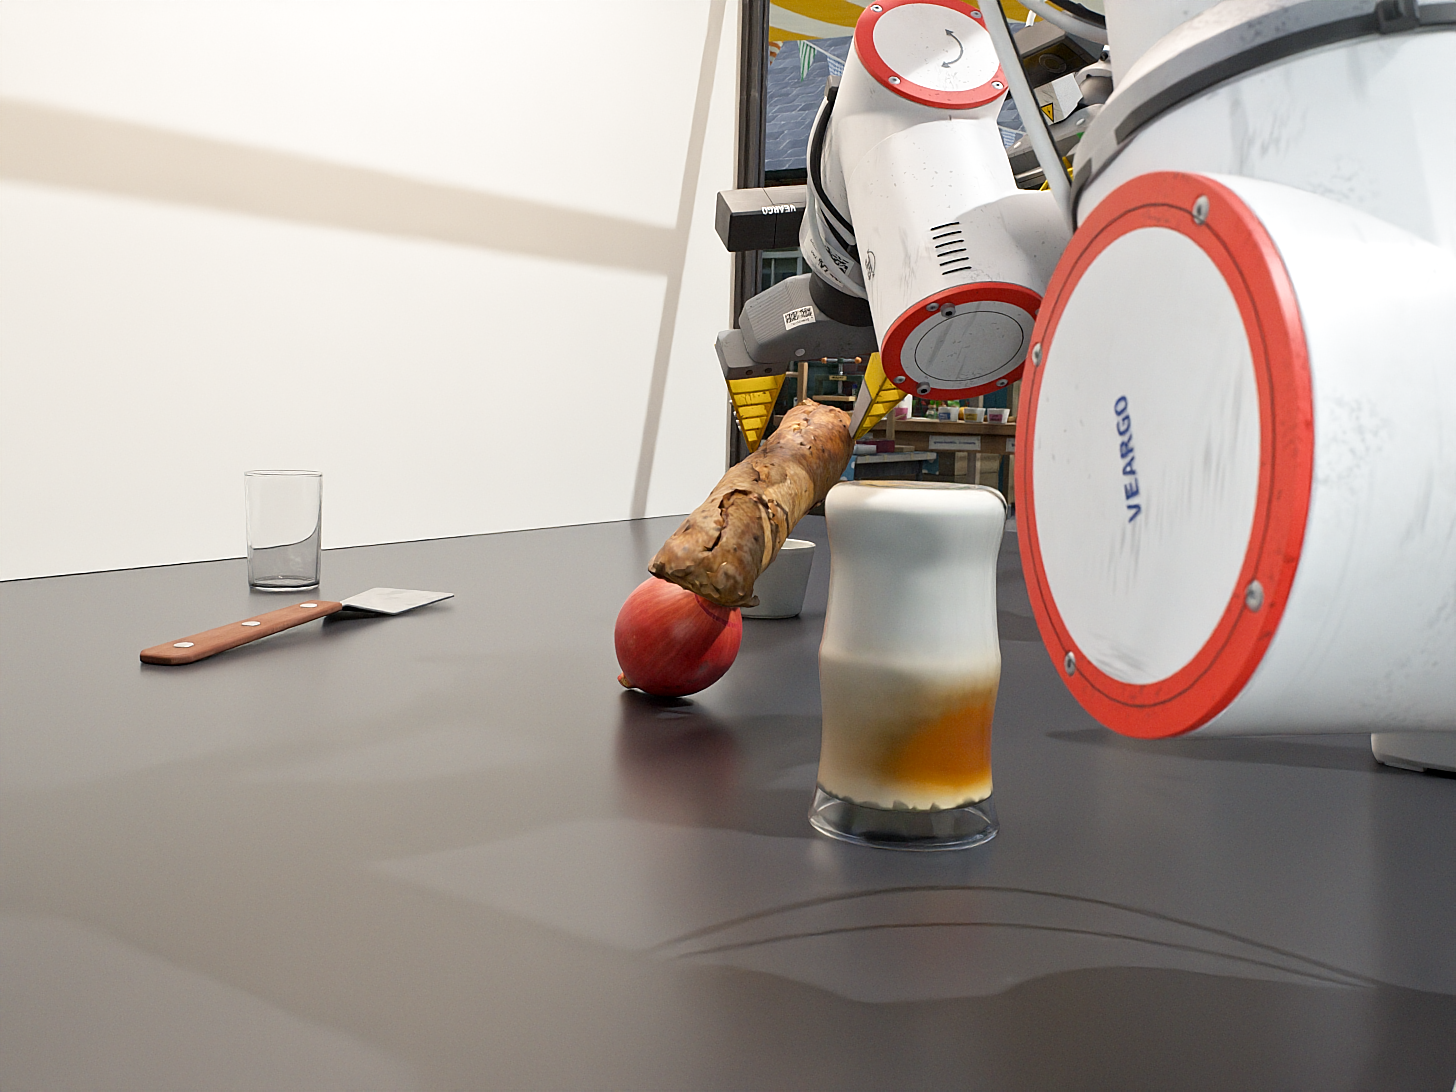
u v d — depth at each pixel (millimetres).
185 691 803
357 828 565
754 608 1113
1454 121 267
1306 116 275
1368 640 257
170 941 448
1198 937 474
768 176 13323
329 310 1475
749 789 635
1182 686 277
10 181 1186
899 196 648
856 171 680
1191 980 439
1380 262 256
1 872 506
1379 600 253
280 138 1408
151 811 580
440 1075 365
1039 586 340
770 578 1105
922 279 621
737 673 897
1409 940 478
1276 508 247
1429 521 249
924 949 457
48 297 1221
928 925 478
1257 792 655
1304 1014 417
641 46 1876
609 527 1823
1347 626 254
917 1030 399
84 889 491
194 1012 398
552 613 1115
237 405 1389
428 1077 364
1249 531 255
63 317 1234
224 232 1362
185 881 501
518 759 676
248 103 1374
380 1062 371
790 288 825
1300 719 277
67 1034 383
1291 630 253
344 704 781
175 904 479
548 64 1727
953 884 519
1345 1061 388
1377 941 476
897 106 669
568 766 665
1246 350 256
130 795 602
